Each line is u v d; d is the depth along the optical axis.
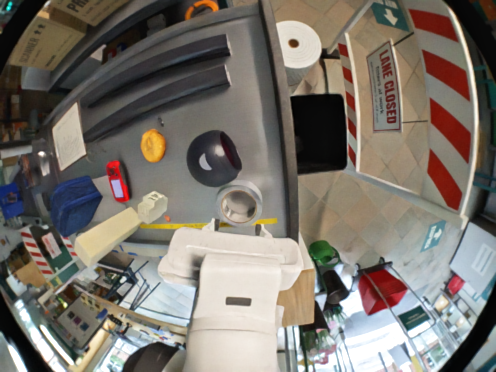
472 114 0.134
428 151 0.318
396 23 0.657
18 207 0.644
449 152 0.236
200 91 0.302
